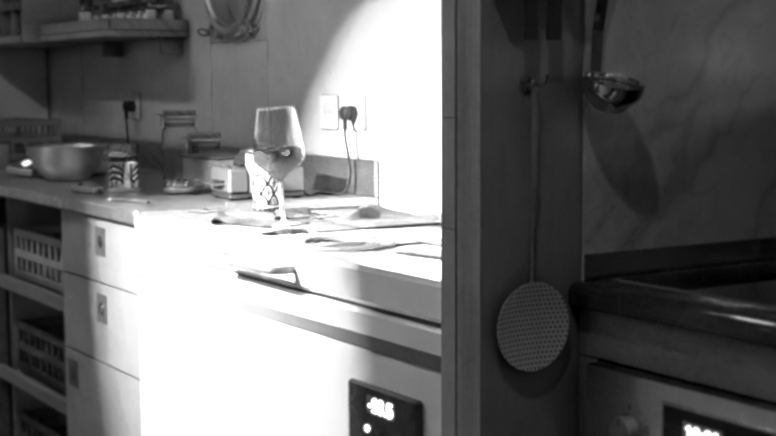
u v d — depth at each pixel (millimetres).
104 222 3208
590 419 1740
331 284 2247
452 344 1759
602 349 1744
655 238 1836
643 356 1680
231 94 3965
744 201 1919
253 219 2832
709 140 1874
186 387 2775
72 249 3403
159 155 4395
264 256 2443
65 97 5142
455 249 1742
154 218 2940
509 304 1702
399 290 2074
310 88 3573
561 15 1685
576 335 1782
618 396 1693
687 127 1850
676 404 1606
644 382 1652
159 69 4390
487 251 1694
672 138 1837
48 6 4578
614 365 1724
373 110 3320
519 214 1716
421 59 3133
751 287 1687
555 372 1768
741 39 1890
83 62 4961
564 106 1740
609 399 1708
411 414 2048
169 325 2830
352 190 3397
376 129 3313
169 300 2822
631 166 1803
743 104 1902
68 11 4615
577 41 1743
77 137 5019
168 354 2843
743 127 1906
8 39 4659
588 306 1735
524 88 1700
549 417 1769
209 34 3969
